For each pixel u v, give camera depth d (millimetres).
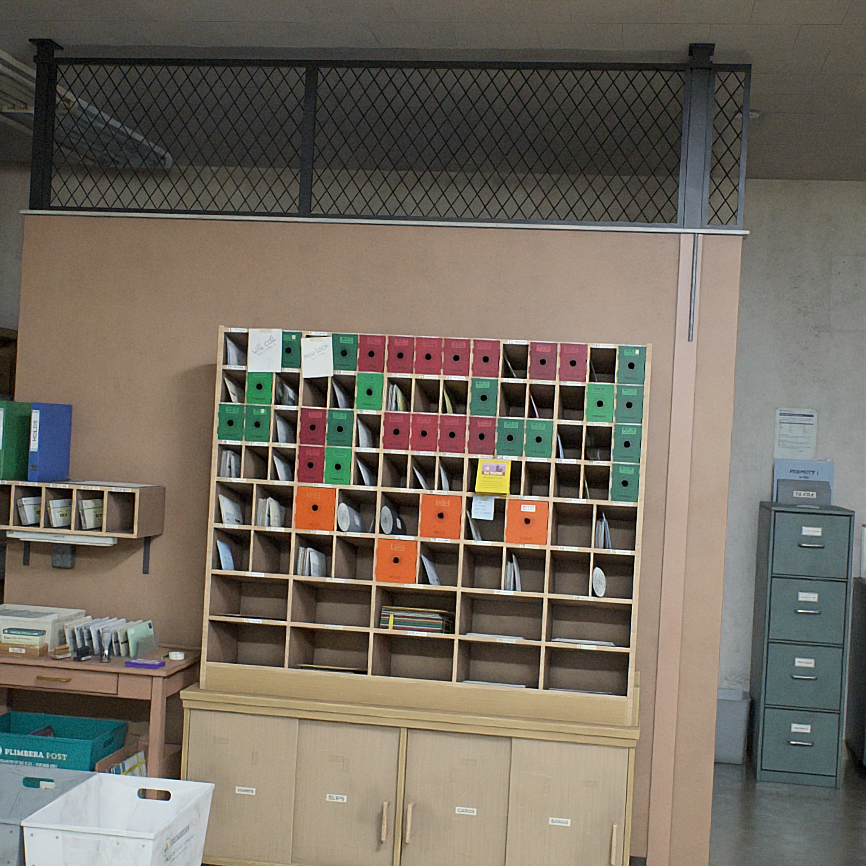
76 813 3511
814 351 7032
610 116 5906
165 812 3635
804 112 5655
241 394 4847
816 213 7035
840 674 6344
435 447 4529
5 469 4946
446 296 4935
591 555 4449
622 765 4396
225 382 4701
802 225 7046
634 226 4846
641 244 4824
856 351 6999
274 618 4671
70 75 5701
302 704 4540
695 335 4778
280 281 5035
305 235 5021
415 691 4538
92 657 4770
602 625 4809
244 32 4938
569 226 4845
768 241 7073
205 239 5082
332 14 4669
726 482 4771
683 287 4786
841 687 6345
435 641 4904
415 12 4596
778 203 7066
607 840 4402
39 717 5058
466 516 4560
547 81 5388
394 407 4604
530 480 4754
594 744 4410
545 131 6259
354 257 4991
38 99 5199
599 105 5725
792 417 7044
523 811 4446
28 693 5183
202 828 3579
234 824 4602
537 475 4771
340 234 5000
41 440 4913
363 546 4909
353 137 6608
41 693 5174
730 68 4796
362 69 5358
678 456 4784
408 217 4978
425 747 4519
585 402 4455
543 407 4848
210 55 5272
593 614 4814
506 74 5316
